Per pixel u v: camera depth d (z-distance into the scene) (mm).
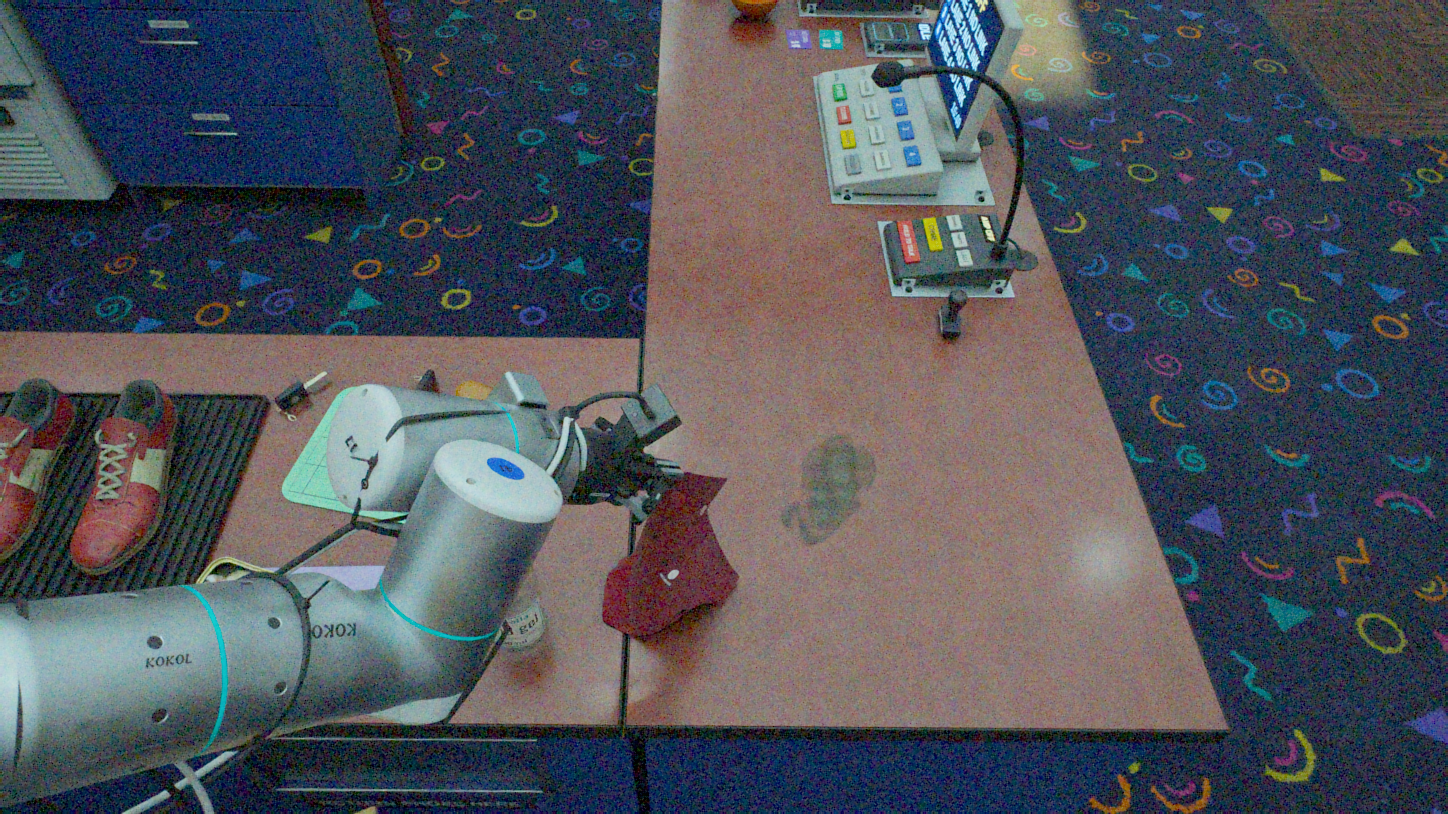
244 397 1374
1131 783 1917
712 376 1425
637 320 2778
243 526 1239
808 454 1329
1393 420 2563
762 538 1238
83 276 2871
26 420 1295
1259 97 3623
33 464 1240
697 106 1910
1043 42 3877
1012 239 1647
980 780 1313
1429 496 2398
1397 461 2470
